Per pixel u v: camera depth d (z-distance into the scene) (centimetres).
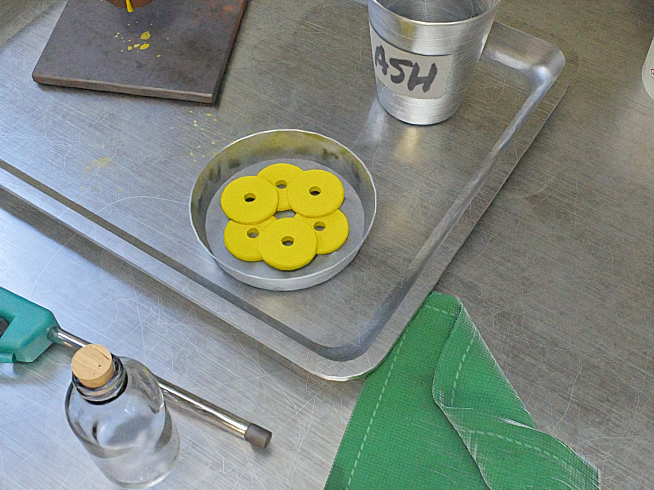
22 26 56.8
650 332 43.8
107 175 49.6
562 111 52.6
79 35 55.0
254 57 55.0
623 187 49.2
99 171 49.8
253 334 41.4
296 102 52.8
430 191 48.7
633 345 43.4
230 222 46.4
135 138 51.2
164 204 48.3
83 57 53.8
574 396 41.9
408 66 46.6
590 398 41.8
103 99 53.0
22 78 54.1
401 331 41.4
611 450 40.3
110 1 51.3
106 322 44.4
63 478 39.7
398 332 41.4
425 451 40.2
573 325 44.1
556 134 51.5
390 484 39.3
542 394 41.9
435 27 43.5
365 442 40.4
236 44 55.7
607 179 49.5
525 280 45.7
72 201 48.5
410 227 47.3
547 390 42.1
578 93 53.4
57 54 54.0
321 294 44.9
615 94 53.3
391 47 46.1
